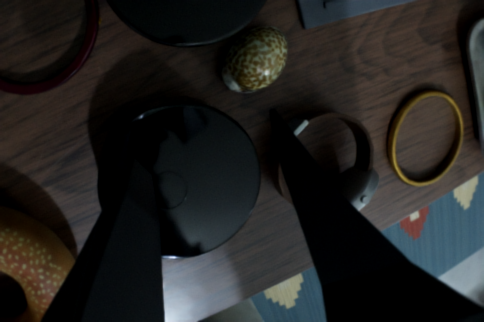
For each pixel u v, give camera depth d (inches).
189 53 8.36
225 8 7.12
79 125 8.10
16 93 7.31
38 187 8.19
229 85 8.35
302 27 8.92
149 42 8.04
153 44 8.08
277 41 8.01
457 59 10.54
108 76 7.99
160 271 4.89
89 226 8.79
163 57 8.22
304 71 9.26
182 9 6.93
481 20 9.76
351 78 9.68
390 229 50.58
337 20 9.03
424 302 2.16
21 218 7.52
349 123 9.47
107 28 7.70
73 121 8.03
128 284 4.28
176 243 8.28
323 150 10.03
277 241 10.42
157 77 8.31
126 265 4.31
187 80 8.52
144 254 4.66
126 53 7.97
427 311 2.06
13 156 7.83
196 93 8.66
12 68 7.32
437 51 10.24
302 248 10.73
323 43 9.19
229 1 7.09
